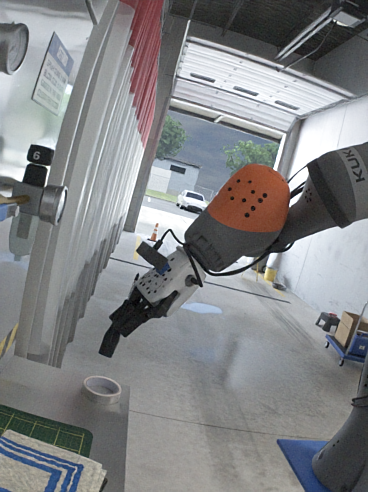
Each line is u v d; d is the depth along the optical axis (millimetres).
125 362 3138
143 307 657
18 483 525
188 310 5039
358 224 6325
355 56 7537
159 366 3239
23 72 547
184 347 3797
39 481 549
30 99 623
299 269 8282
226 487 1911
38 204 628
